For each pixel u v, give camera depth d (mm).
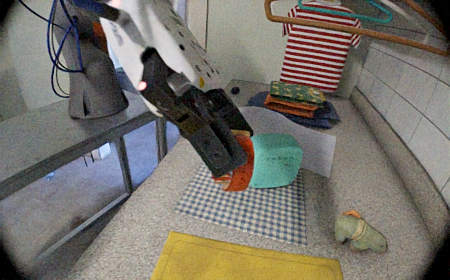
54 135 664
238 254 347
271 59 1129
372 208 455
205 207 431
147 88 124
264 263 336
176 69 150
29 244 1146
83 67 711
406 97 607
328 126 766
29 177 536
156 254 339
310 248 367
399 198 484
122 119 791
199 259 335
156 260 331
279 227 402
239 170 175
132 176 1779
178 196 451
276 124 764
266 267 330
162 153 1031
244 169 176
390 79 722
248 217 418
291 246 370
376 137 742
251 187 490
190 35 194
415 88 565
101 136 715
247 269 326
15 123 706
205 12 1084
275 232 392
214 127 161
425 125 499
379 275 321
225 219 410
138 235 365
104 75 761
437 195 397
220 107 244
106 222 1377
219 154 159
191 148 605
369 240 336
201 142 159
